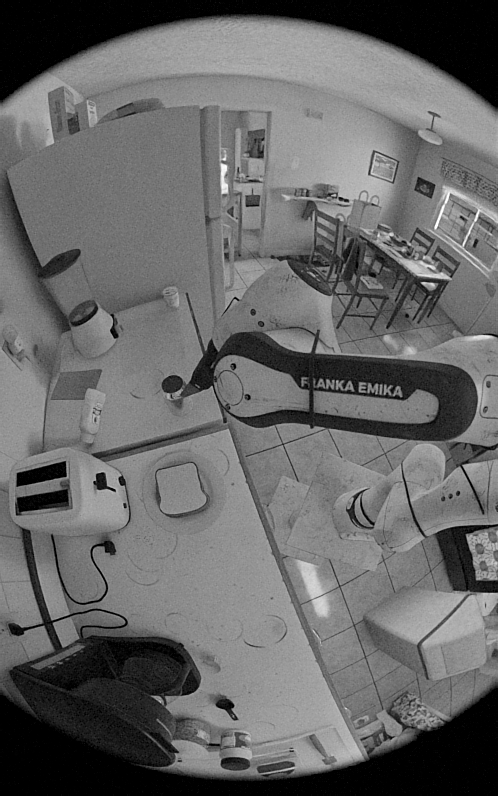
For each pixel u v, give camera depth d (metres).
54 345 0.765
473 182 0.953
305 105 1.032
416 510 0.313
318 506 0.693
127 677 0.167
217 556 0.452
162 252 0.784
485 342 0.126
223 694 0.237
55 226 0.495
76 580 0.376
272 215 2.322
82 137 0.272
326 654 0.790
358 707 0.423
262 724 0.162
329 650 0.806
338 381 0.170
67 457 0.365
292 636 0.342
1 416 0.401
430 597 0.681
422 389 0.135
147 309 0.870
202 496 0.477
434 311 2.498
